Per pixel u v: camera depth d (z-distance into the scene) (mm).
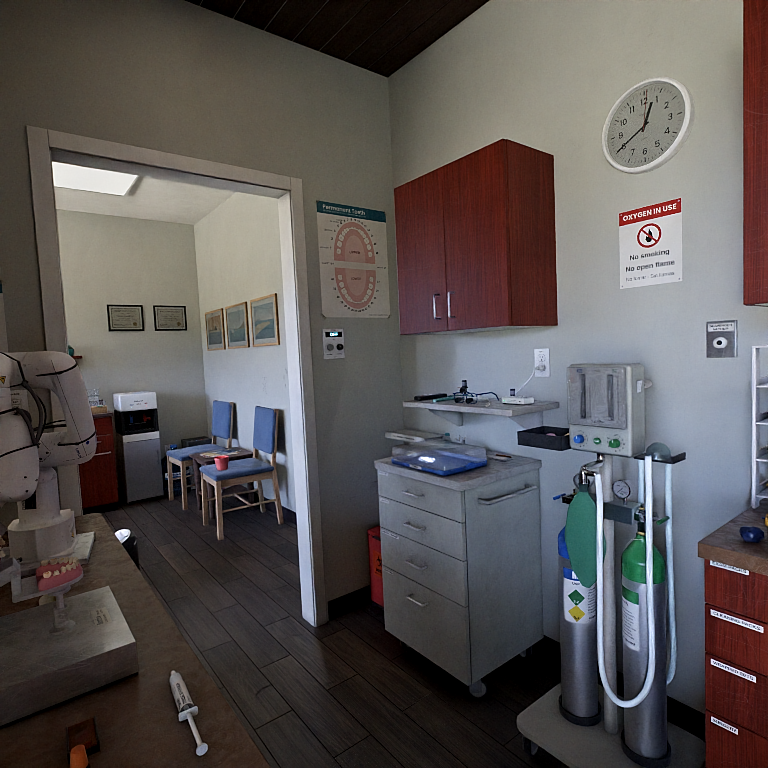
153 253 5075
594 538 1388
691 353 1568
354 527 2555
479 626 1827
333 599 2483
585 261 1826
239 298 4462
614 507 1442
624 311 1726
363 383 2570
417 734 1716
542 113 1919
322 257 2403
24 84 1682
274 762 1626
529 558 2005
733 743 1043
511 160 1742
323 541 2443
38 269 1717
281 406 3946
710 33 1463
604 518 1482
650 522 1330
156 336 5109
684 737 1495
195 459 4346
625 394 1376
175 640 801
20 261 1686
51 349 1735
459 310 1936
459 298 1931
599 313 1798
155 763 558
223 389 4969
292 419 2437
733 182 1446
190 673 715
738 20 1407
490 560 1857
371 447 2610
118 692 681
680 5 1519
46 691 651
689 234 1547
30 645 717
